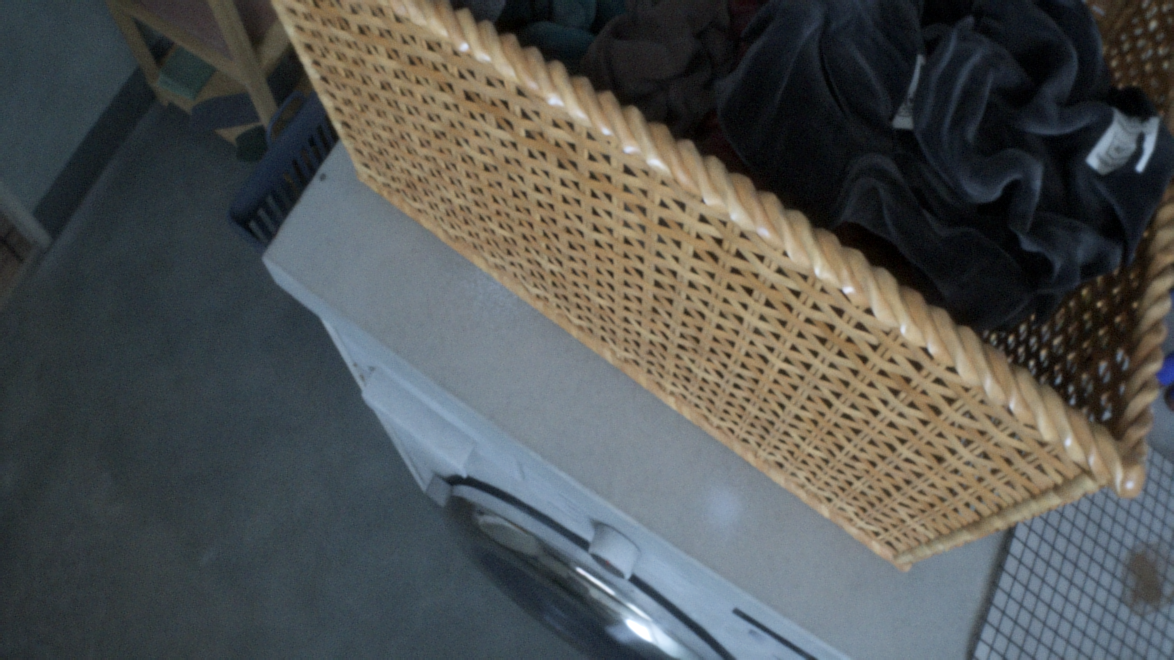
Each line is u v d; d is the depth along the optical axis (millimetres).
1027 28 337
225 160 1737
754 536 524
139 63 1684
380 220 615
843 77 380
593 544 636
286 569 1381
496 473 757
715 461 544
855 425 408
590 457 544
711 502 533
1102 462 276
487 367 568
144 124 1783
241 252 1640
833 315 340
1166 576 500
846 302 325
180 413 1493
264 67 1386
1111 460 273
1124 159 316
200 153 1745
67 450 1450
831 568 515
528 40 472
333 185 628
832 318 341
